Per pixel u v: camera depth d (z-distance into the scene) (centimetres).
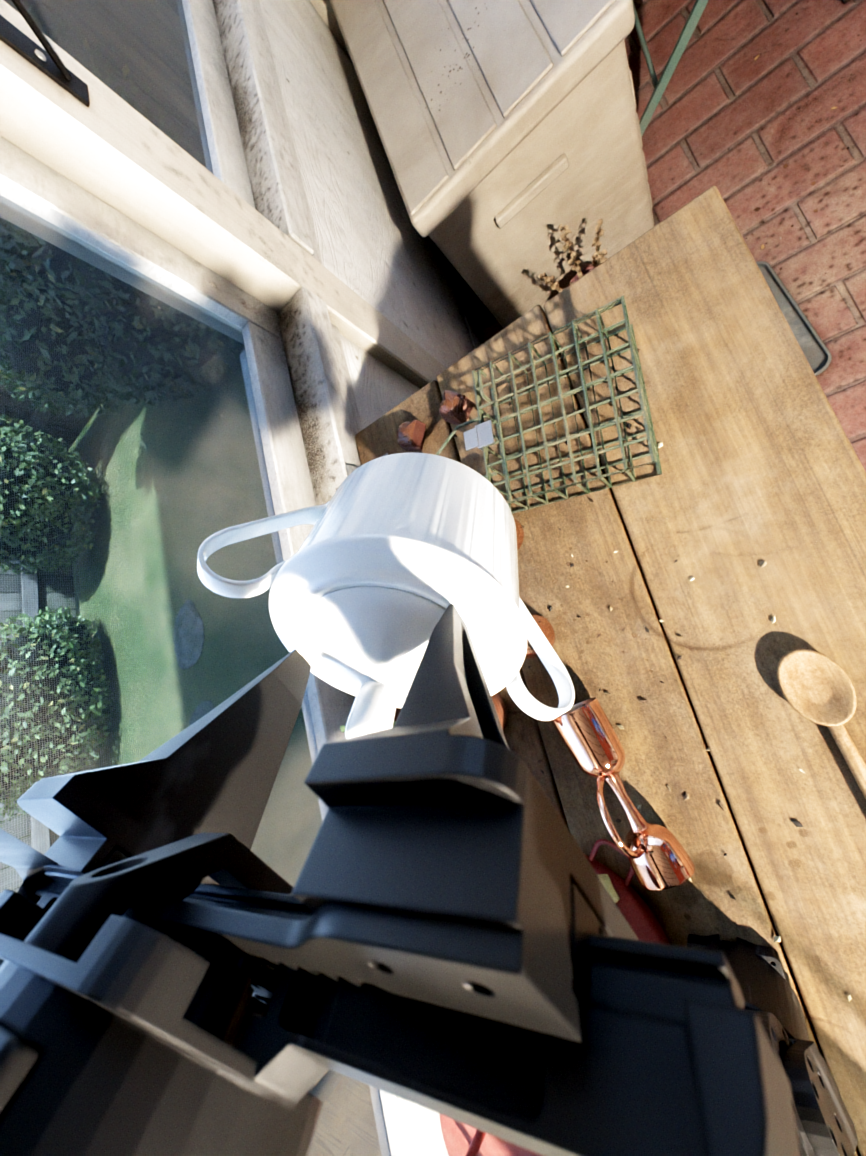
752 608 30.3
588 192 91.6
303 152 77.8
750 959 28.2
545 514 39.4
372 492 15.3
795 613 28.9
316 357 55.0
